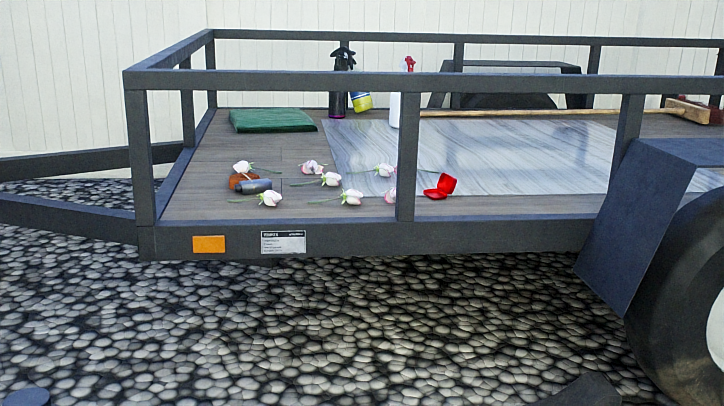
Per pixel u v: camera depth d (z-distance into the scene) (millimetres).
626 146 1463
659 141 1425
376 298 2120
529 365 1759
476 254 2505
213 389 1614
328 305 2064
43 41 2960
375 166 1800
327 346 1825
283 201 1583
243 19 3038
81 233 1739
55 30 2951
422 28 3156
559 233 1513
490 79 1373
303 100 3197
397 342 1856
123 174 3186
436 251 1488
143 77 1283
